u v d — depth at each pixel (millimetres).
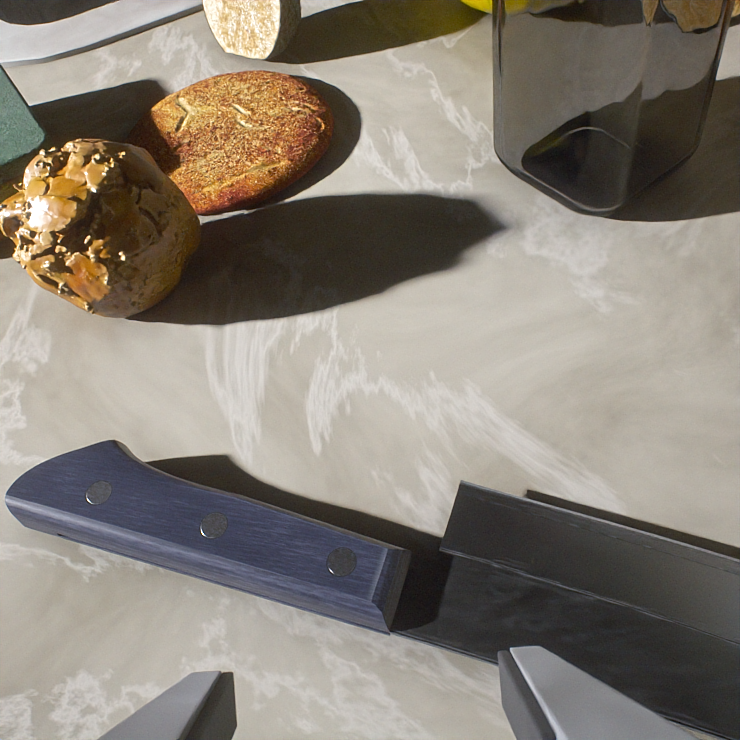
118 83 396
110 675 216
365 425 254
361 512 236
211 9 386
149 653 218
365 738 198
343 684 207
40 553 242
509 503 222
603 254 285
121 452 242
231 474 250
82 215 259
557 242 291
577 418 245
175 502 228
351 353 273
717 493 225
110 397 275
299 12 374
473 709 199
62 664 220
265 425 259
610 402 247
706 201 294
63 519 230
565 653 195
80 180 261
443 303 281
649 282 274
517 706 109
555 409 248
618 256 283
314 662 211
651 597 201
